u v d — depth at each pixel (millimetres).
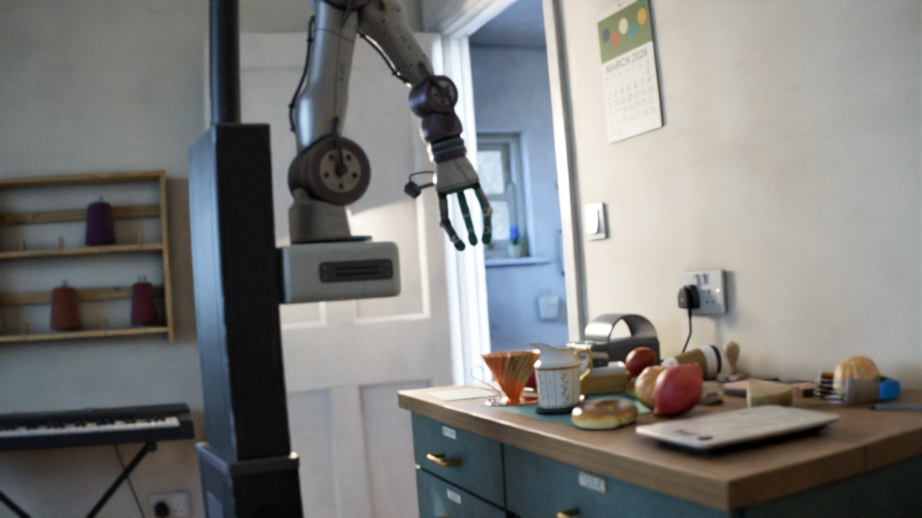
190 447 2965
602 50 2127
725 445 985
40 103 2828
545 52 5792
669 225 1924
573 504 1212
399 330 3047
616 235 2137
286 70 2973
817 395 1285
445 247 3114
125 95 2942
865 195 1368
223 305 1160
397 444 3037
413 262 3088
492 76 5645
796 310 1548
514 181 5777
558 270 5740
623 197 2097
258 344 1179
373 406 3017
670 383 1266
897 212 1301
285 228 2950
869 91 1338
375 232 3050
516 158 5774
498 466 1455
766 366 1634
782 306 1585
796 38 1494
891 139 1302
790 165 1542
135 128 2951
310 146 1302
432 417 1692
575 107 2286
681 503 965
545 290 5696
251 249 1182
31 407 2769
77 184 2864
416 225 3098
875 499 949
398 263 1281
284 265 1202
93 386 2855
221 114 1385
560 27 2331
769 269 1616
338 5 1322
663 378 1280
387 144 3078
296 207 1291
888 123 1305
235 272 1170
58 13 2858
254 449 1166
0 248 2758
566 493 1231
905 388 1295
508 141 5756
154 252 2959
